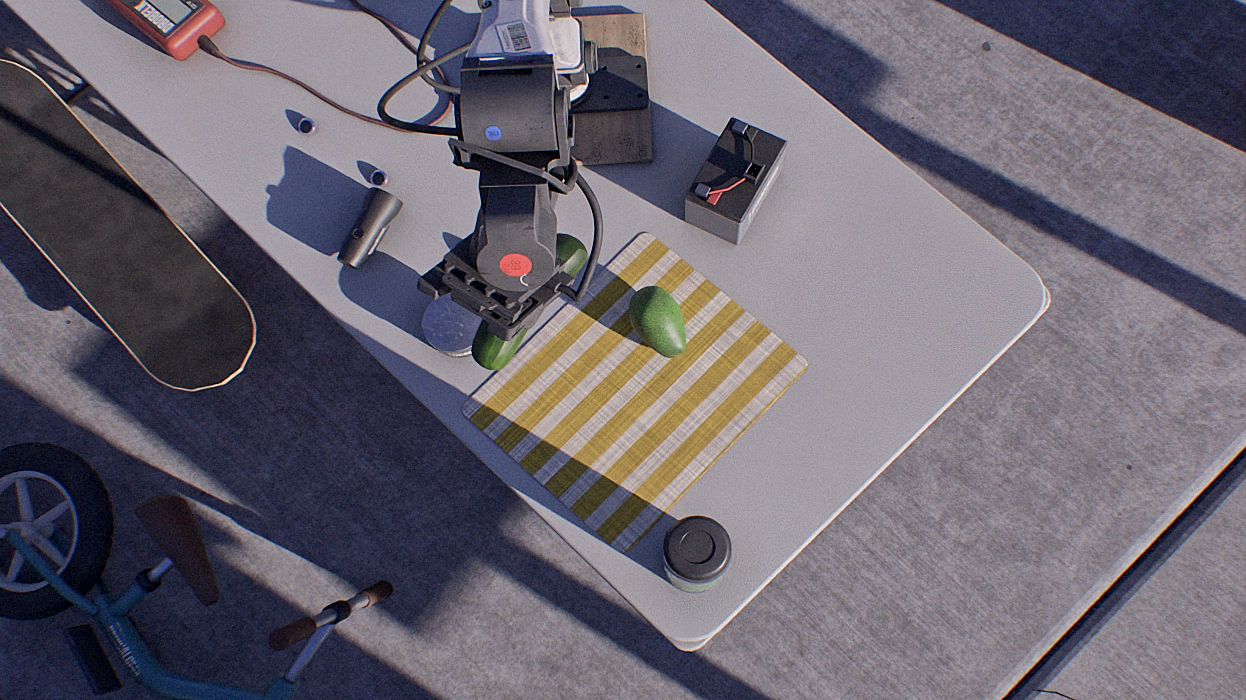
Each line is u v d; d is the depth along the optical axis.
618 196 1.473
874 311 1.425
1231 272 2.192
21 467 2.065
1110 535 2.076
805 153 1.481
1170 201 2.231
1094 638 2.032
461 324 1.395
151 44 1.546
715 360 1.414
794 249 1.448
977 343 1.411
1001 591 2.056
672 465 1.383
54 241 2.178
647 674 2.037
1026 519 2.087
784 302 1.431
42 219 2.190
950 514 2.093
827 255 1.445
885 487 2.108
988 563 2.069
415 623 2.071
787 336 1.420
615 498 1.375
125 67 1.538
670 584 1.349
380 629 2.070
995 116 2.286
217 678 2.057
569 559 2.091
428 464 2.142
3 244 2.276
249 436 2.165
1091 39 2.322
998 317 1.419
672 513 1.370
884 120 2.291
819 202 1.463
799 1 2.362
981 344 1.411
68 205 2.196
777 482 1.375
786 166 1.477
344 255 1.424
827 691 2.022
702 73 1.513
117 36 1.550
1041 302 1.422
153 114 1.520
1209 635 2.029
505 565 2.092
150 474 2.153
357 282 1.454
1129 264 2.202
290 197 1.485
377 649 2.061
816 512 1.365
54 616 2.092
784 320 1.426
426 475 2.137
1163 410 2.130
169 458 2.159
